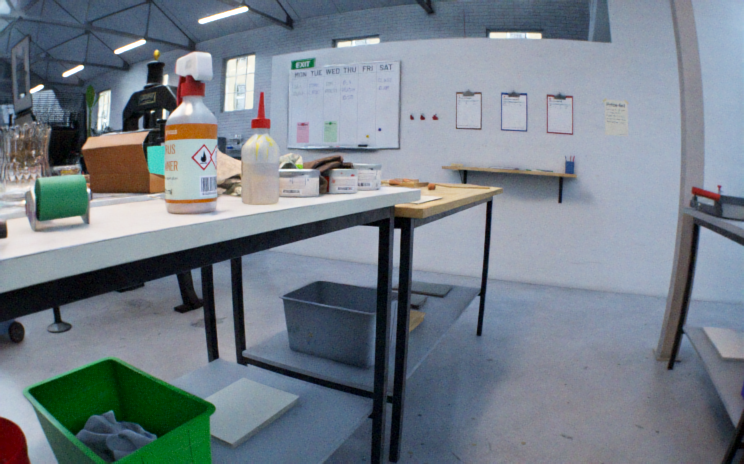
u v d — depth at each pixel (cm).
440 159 391.3
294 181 80.5
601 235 337.1
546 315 287.0
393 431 136.7
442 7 935.7
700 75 171.3
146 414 90.2
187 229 46.7
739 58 248.9
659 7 277.8
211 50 1250.5
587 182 336.8
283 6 1059.5
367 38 1045.6
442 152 389.5
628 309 290.9
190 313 278.5
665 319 204.7
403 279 128.0
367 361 150.3
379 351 117.5
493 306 309.0
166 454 68.2
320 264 429.9
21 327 200.7
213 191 57.2
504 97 357.2
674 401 156.7
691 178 183.8
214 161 56.8
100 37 1283.4
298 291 170.8
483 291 250.2
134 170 77.2
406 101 396.9
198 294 320.4
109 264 37.5
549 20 834.4
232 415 109.5
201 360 211.3
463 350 234.1
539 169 353.9
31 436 121.1
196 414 81.7
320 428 109.8
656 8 279.5
